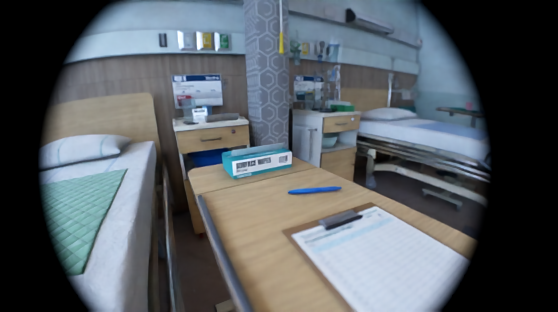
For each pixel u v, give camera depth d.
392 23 2.359
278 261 0.287
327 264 0.272
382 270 0.253
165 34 1.305
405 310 0.193
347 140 1.976
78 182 0.649
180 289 0.510
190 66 1.494
